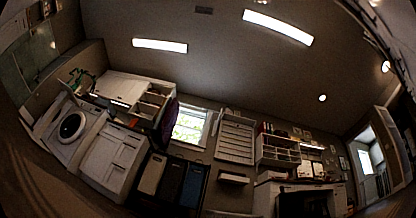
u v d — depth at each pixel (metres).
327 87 2.046
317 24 1.361
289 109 2.705
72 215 0.205
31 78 0.962
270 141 2.366
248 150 2.257
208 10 1.673
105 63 2.592
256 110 2.949
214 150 2.185
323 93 2.170
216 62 2.318
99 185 1.040
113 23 1.957
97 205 0.534
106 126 1.481
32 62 0.891
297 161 2.040
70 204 0.269
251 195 1.731
